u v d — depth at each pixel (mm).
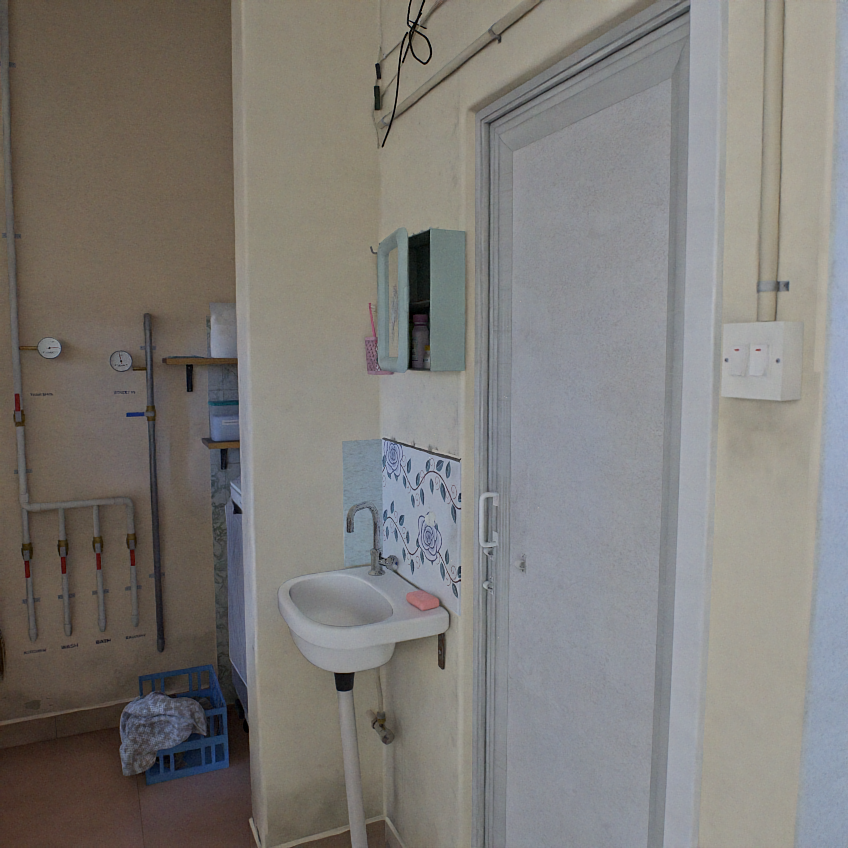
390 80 1819
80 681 2684
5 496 2525
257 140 1755
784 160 795
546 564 1373
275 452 1842
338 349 1892
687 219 914
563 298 1289
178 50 2647
